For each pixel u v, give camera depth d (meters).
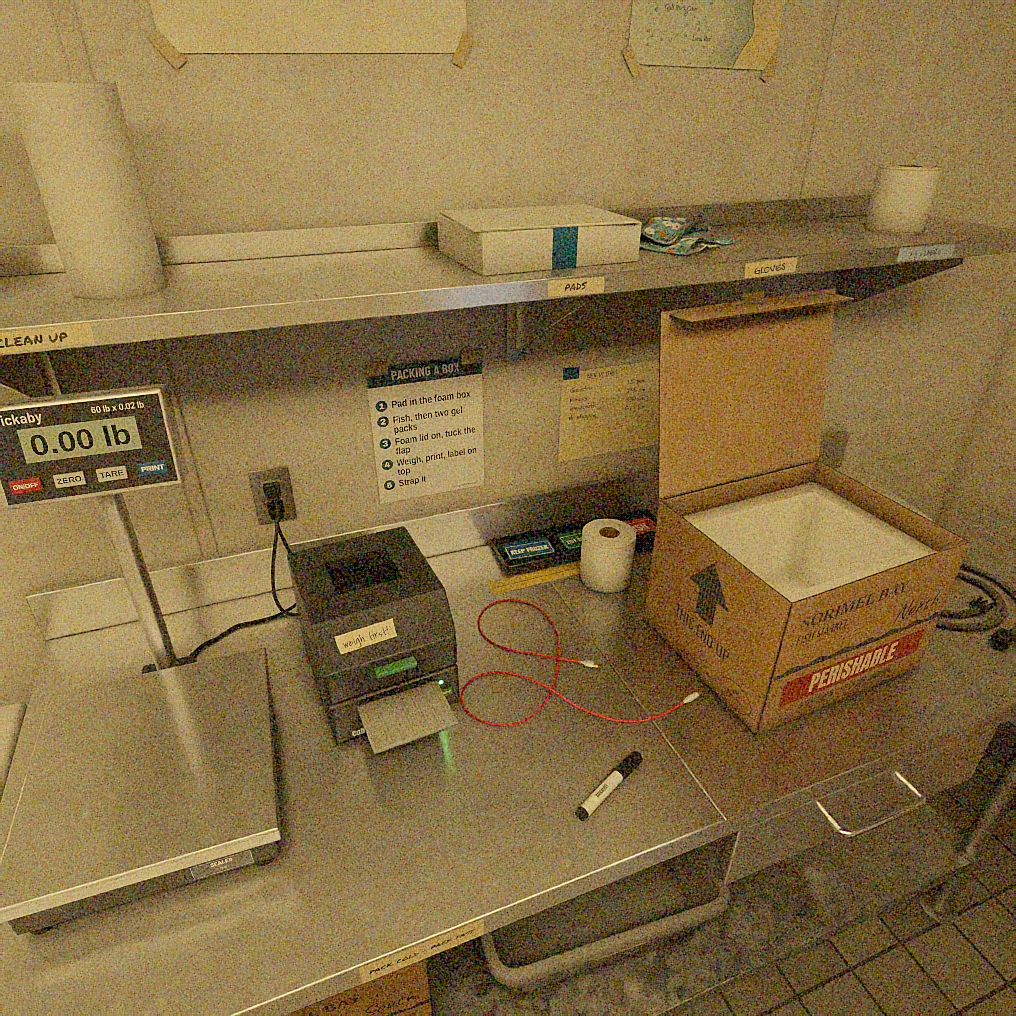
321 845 0.889
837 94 1.304
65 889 0.760
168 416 0.883
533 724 1.061
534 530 1.517
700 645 1.122
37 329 0.756
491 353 1.299
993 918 1.682
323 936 0.793
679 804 0.940
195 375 1.124
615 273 0.982
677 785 0.966
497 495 1.462
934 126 1.419
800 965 1.591
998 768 2.058
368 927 0.801
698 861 1.434
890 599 1.015
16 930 0.774
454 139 1.096
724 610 1.044
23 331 0.752
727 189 1.315
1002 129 1.488
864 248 1.132
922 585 1.035
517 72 1.083
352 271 0.986
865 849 1.594
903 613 1.051
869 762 1.000
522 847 0.887
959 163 1.489
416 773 0.984
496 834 0.902
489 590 1.350
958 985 1.555
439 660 1.026
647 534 1.505
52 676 1.150
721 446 1.163
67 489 0.865
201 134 0.972
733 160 1.291
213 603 1.312
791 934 1.432
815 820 1.029
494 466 1.424
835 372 1.654
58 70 0.885
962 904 1.711
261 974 0.758
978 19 1.338
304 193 1.055
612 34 1.108
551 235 0.969
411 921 0.807
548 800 0.946
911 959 1.602
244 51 0.943
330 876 0.854
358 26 0.976
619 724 1.061
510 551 1.429
